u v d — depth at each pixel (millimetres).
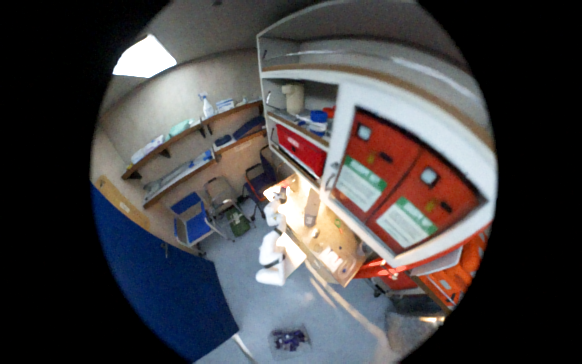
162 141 741
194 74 718
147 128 619
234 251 1545
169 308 299
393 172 318
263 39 469
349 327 783
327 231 1030
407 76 285
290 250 1058
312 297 1139
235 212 1889
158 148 671
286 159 900
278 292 1192
